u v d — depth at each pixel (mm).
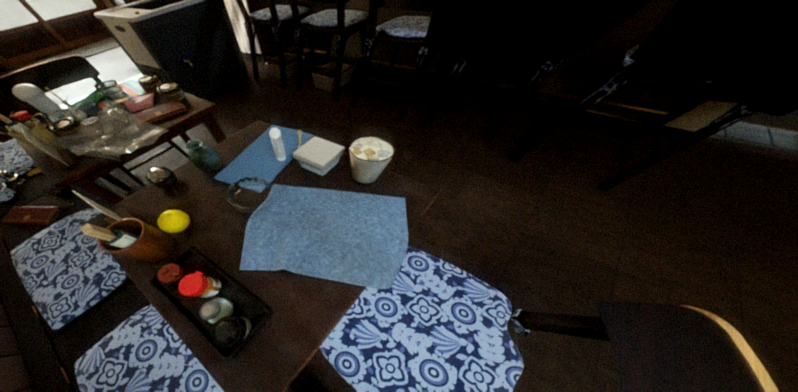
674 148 980
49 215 932
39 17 3331
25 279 756
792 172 1192
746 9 656
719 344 295
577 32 890
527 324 555
